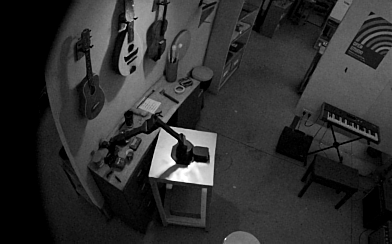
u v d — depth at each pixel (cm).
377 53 261.9
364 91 297.8
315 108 319.3
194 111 225.4
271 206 258.0
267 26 514.8
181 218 183.2
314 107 318.3
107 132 120.1
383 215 272.9
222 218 220.0
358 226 294.1
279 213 256.9
